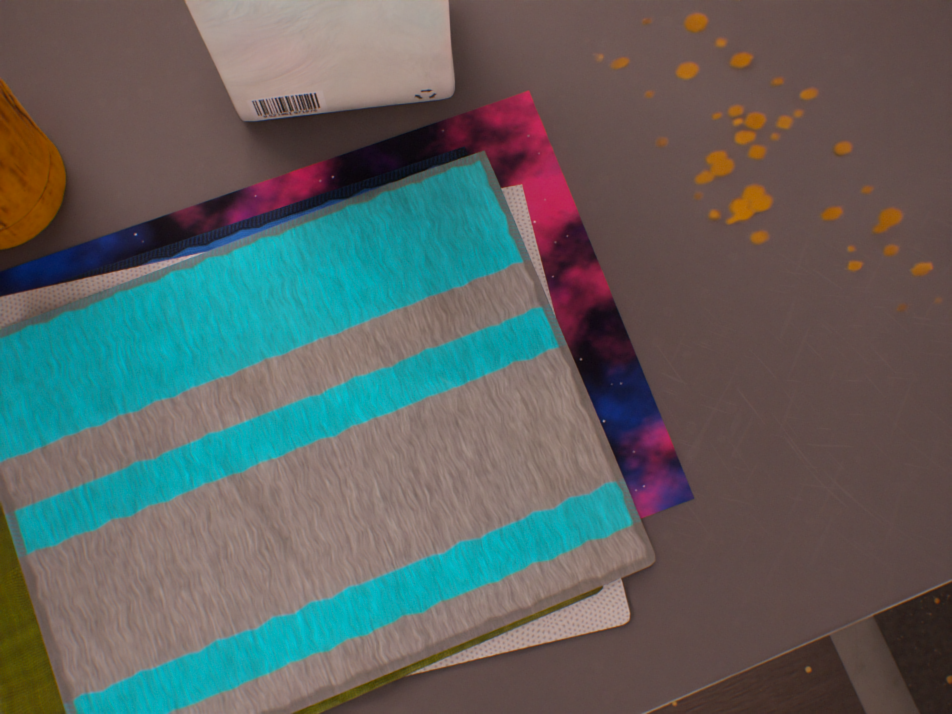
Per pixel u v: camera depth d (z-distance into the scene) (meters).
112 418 0.423
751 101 0.454
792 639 0.411
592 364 0.432
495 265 0.436
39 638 0.407
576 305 0.436
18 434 0.422
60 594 0.410
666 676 0.408
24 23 0.462
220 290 0.433
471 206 0.441
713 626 0.412
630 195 0.446
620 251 0.441
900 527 0.419
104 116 0.454
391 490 0.417
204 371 0.427
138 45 0.460
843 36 0.460
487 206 0.441
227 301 0.432
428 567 0.411
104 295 0.433
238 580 0.411
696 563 0.416
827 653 1.136
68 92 0.456
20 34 0.461
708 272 0.440
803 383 0.430
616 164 0.449
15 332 0.430
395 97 0.445
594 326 0.435
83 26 0.462
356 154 0.450
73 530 0.414
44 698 0.403
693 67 0.457
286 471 0.419
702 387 0.430
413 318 0.431
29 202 0.421
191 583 0.410
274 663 0.405
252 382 0.426
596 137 0.451
